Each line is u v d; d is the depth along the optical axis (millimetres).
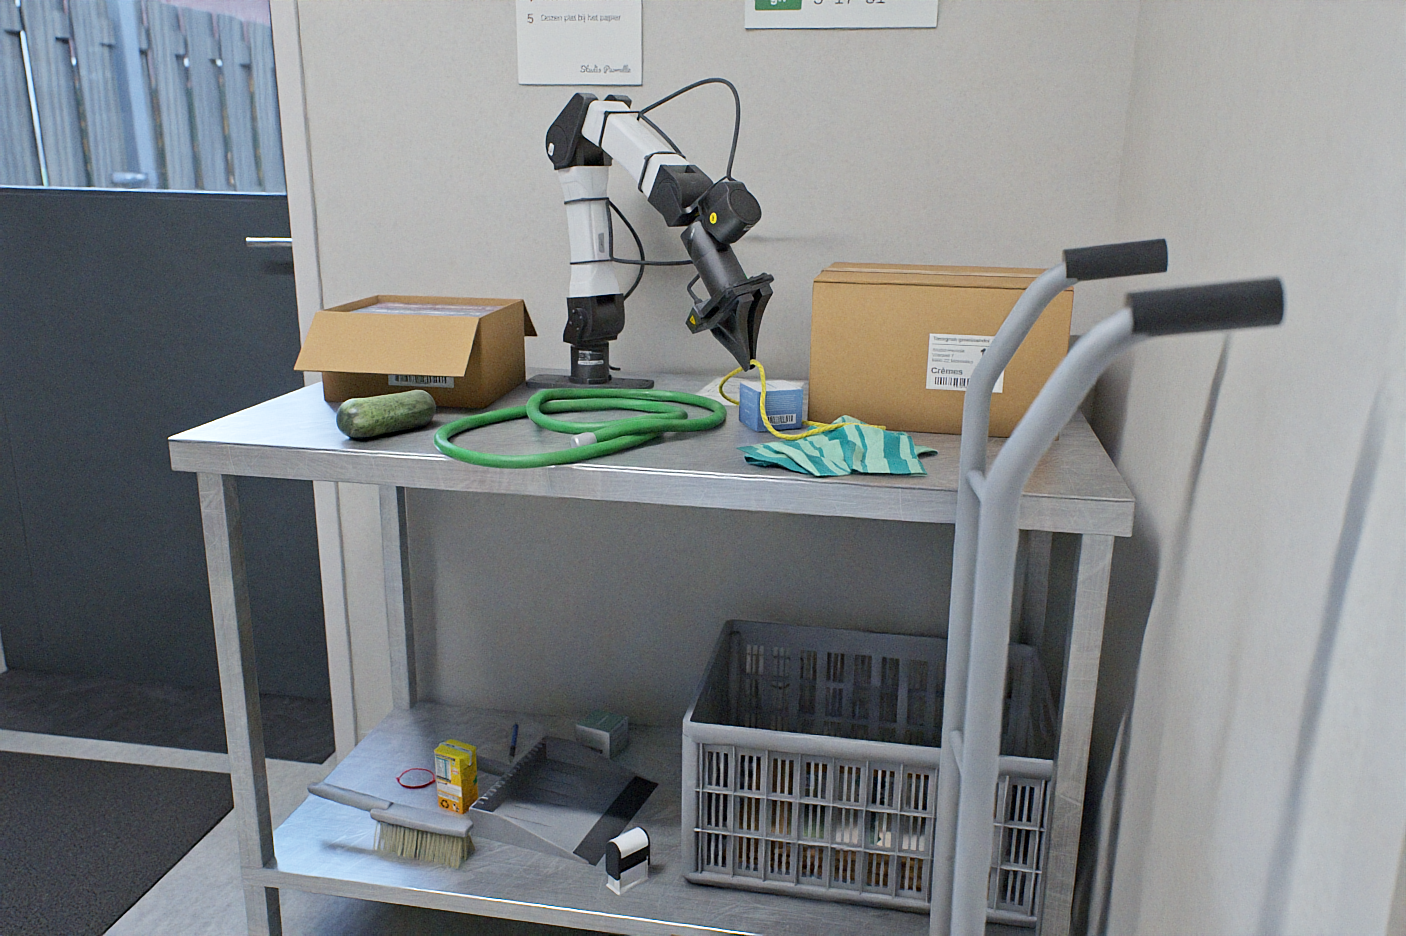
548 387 1793
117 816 2124
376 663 2218
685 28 1791
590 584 2085
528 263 1942
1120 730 1458
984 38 1715
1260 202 1005
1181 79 1353
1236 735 975
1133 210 1599
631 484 1358
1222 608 1039
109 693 2604
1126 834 1386
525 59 1845
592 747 1969
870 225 1819
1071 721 1369
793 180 1823
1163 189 1410
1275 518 909
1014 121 1738
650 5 1792
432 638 2179
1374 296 744
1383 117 750
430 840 1687
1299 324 883
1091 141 1726
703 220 1515
